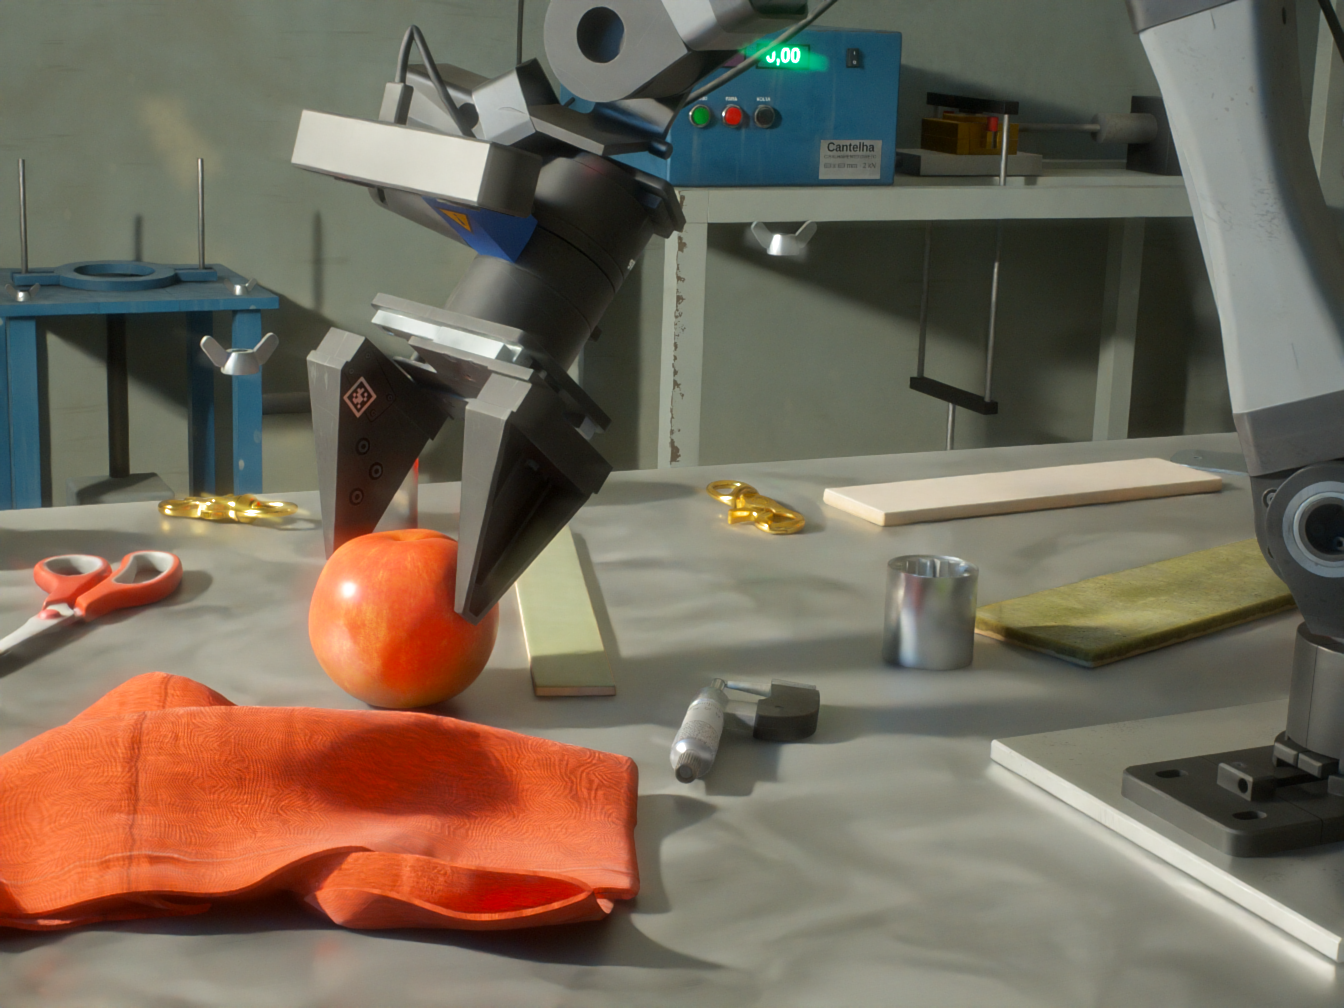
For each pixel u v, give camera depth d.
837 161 2.846
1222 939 0.760
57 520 1.269
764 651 1.069
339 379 0.970
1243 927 0.771
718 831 0.841
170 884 0.738
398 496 1.257
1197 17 0.824
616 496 1.376
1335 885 0.786
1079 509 1.385
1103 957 0.743
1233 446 1.597
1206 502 1.417
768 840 0.834
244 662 1.024
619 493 1.384
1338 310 0.825
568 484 0.941
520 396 0.903
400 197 1.007
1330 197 3.431
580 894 0.722
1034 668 1.057
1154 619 1.117
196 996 0.691
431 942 0.736
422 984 0.706
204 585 1.147
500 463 0.907
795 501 1.379
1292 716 0.870
